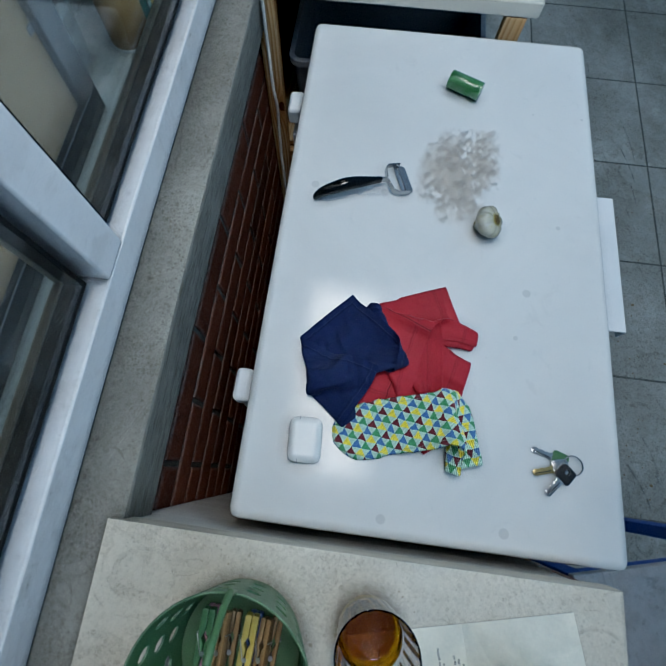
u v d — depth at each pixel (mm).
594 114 1824
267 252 1324
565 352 625
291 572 486
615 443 586
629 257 1613
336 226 692
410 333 616
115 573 487
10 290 557
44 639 477
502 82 784
